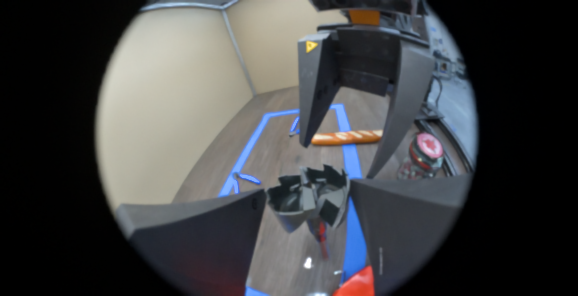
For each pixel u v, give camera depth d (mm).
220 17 551
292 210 82
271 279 117
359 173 251
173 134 377
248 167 372
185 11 288
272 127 518
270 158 379
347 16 112
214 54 579
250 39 714
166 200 288
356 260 112
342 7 59
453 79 1393
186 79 428
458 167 93
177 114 398
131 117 191
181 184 379
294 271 127
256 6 534
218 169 401
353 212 189
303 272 122
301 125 104
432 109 238
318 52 79
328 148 344
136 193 170
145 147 248
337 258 129
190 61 431
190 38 393
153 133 287
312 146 369
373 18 53
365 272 78
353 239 147
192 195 323
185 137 435
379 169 66
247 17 597
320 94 97
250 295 83
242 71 859
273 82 921
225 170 388
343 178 87
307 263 136
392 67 71
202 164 452
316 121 109
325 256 91
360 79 107
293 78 869
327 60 89
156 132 300
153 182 256
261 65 843
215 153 489
